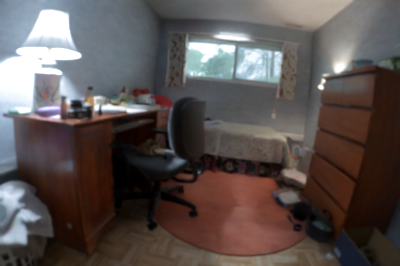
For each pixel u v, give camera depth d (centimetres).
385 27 125.1
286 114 334.2
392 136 96.7
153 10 294.4
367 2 145.7
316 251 108.5
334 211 123.0
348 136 121.2
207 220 143.3
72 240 91.1
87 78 175.6
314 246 113.7
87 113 95.9
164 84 356.5
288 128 337.2
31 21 99.4
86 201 90.8
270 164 242.2
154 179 133.1
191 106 121.3
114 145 110.6
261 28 317.3
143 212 144.8
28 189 81.4
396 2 105.2
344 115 129.0
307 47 310.3
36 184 89.0
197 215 145.4
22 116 82.5
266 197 186.8
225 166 250.6
